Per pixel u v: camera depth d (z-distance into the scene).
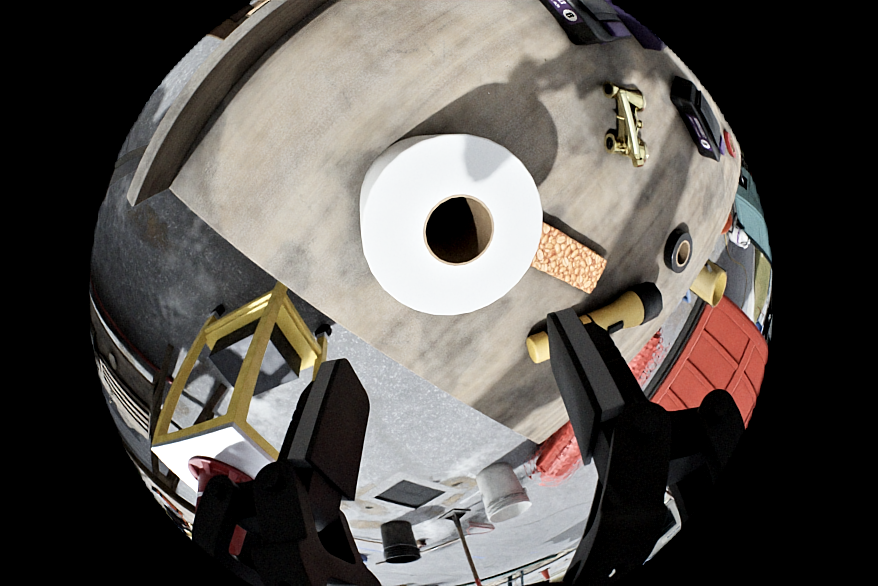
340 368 0.088
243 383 0.558
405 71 0.216
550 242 0.298
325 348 1.132
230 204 0.232
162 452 0.455
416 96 0.228
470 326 0.339
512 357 0.373
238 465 0.501
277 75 0.192
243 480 0.512
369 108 0.226
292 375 0.955
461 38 0.208
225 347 0.864
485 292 0.208
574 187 0.293
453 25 0.201
